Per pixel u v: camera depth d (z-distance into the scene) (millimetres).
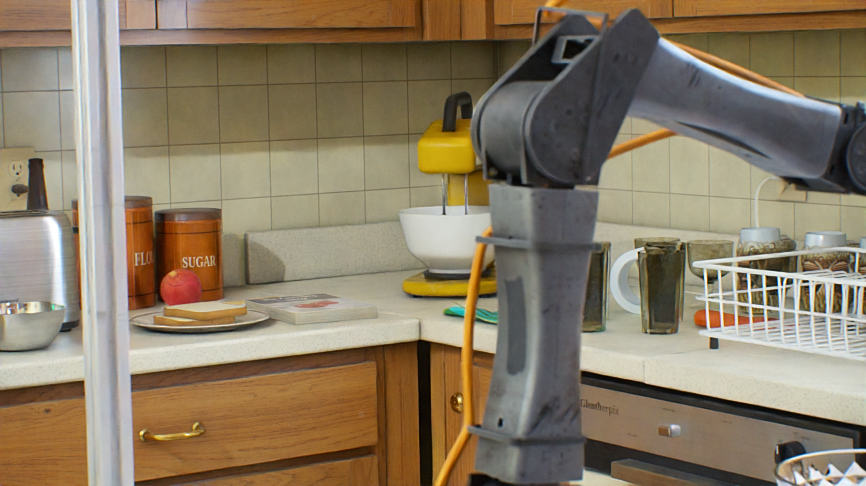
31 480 2867
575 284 1264
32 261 3096
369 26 3498
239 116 3721
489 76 4047
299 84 3791
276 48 3757
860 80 3228
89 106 1606
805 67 3330
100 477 1634
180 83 3646
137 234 3403
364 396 3188
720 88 1308
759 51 3419
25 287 3093
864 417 2415
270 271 3765
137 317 3201
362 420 3189
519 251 1265
